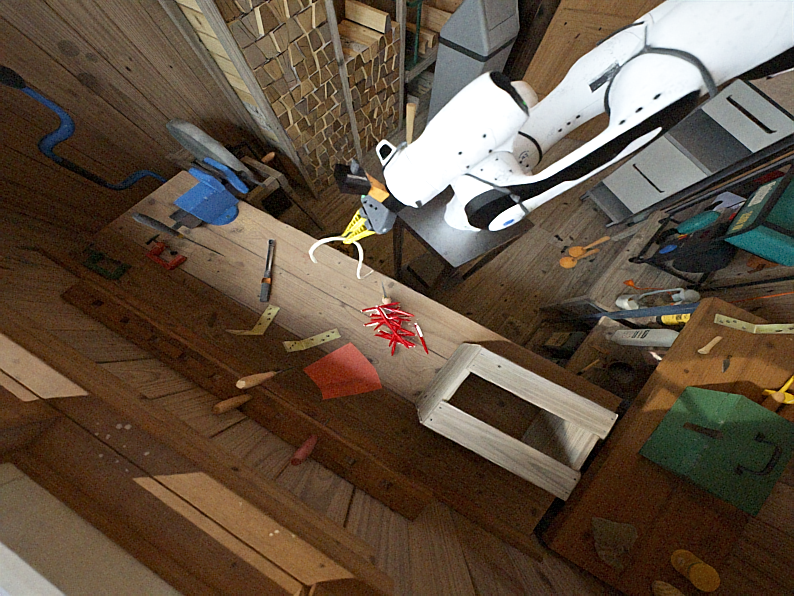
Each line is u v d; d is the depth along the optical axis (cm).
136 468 28.4
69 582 22.1
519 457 46.2
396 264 136.2
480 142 25.1
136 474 28.3
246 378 41.7
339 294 72.0
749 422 54.3
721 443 53.3
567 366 104.0
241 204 78.9
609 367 96.9
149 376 44.6
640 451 62.1
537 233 173.2
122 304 53.1
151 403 37.2
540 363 67.5
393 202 34.8
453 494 58.2
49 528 24.6
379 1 137.9
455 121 24.0
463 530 49.6
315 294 72.0
